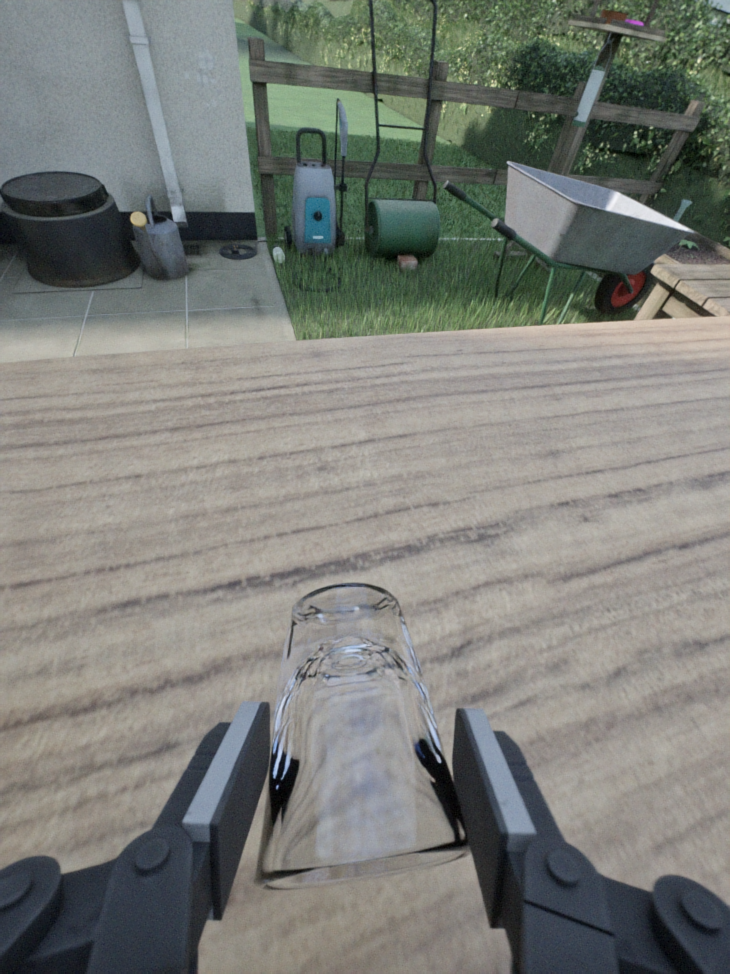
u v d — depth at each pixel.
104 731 0.201
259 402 0.371
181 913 0.054
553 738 0.220
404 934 0.167
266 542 0.279
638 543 0.313
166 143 2.008
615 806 0.203
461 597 0.268
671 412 0.432
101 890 0.061
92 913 0.058
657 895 0.059
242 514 0.292
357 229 2.904
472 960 0.164
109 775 0.190
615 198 2.106
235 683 0.221
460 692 0.231
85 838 0.175
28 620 0.230
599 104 2.508
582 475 0.355
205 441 0.333
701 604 0.284
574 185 2.026
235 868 0.080
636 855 0.191
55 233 1.794
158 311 1.926
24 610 0.233
